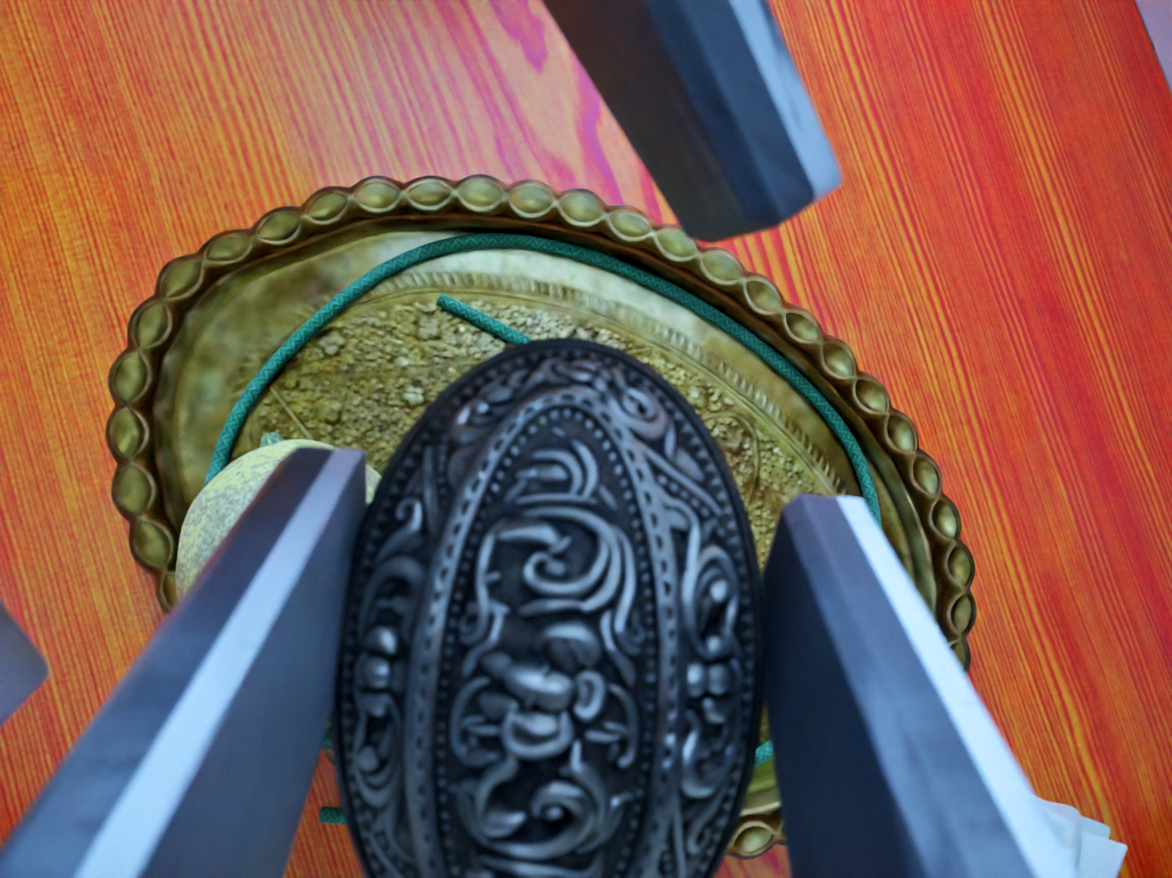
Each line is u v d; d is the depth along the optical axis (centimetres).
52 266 30.2
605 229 31.2
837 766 7.1
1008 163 35.5
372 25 32.4
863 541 8.7
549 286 32.4
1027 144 35.7
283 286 31.1
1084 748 33.8
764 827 30.0
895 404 34.0
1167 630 34.7
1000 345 34.8
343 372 31.1
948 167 35.2
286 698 7.1
